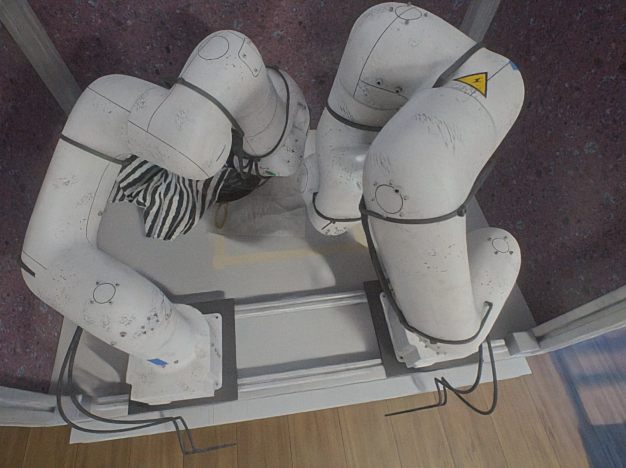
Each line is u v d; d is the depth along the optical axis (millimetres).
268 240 730
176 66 703
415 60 266
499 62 261
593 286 514
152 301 364
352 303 656
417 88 277
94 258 368
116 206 770
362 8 654
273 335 627
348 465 1166
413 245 253
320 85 792
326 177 389
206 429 1215
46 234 360
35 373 546
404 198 228
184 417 558
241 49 333
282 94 456
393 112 327
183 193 731
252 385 564
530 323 644
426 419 1242
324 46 711
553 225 579
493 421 1240
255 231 740
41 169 619
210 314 613
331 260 708
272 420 1234
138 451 1176
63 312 353
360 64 290
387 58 274
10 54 565
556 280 585
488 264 362
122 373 588
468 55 255
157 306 371
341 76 319
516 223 670
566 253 558
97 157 368
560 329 550
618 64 438
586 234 517
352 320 643
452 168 219
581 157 510
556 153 555
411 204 230
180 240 727
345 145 371
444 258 251
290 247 722
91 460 1158
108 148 366
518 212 661
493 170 721
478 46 262
